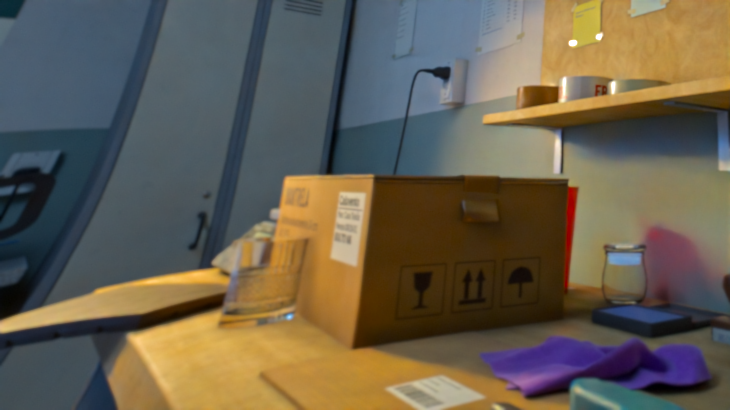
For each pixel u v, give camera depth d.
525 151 1.313
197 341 0.694
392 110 1.933
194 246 1.900
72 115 2.173
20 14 2.167
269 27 2.191
